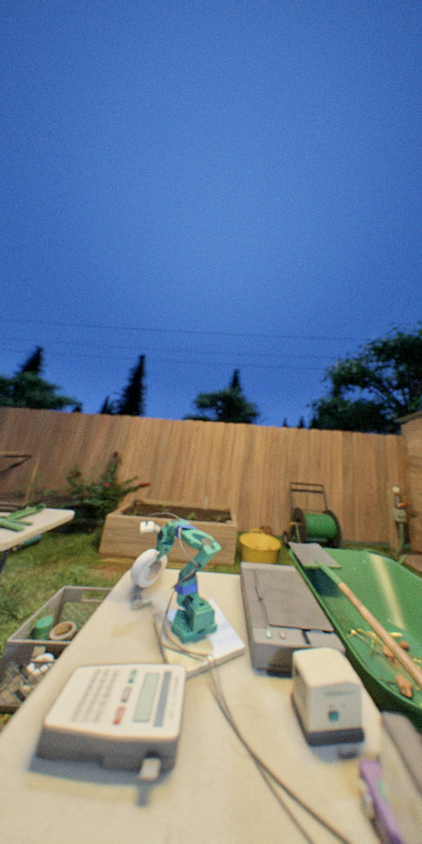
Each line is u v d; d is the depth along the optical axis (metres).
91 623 0.516
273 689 0.402
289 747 0.324
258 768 0.300
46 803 0.259
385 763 0.205
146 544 1.905
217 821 0.255
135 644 0.471
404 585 1.095
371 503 2.672
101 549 1.895
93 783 0.276
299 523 2.263
